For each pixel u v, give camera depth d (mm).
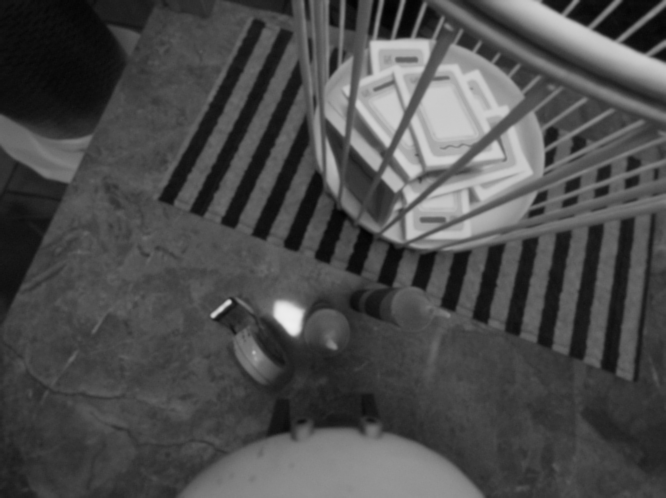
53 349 256
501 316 288
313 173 310
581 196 327
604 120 360
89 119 574
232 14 357
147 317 267
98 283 271
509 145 268
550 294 297
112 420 246
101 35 532
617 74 51
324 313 117
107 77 567
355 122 322
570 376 283
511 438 266
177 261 281
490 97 284
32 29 422
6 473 232
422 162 232
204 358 263
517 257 304
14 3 393
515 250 306
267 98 327
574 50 51
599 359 285
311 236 293
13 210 984
